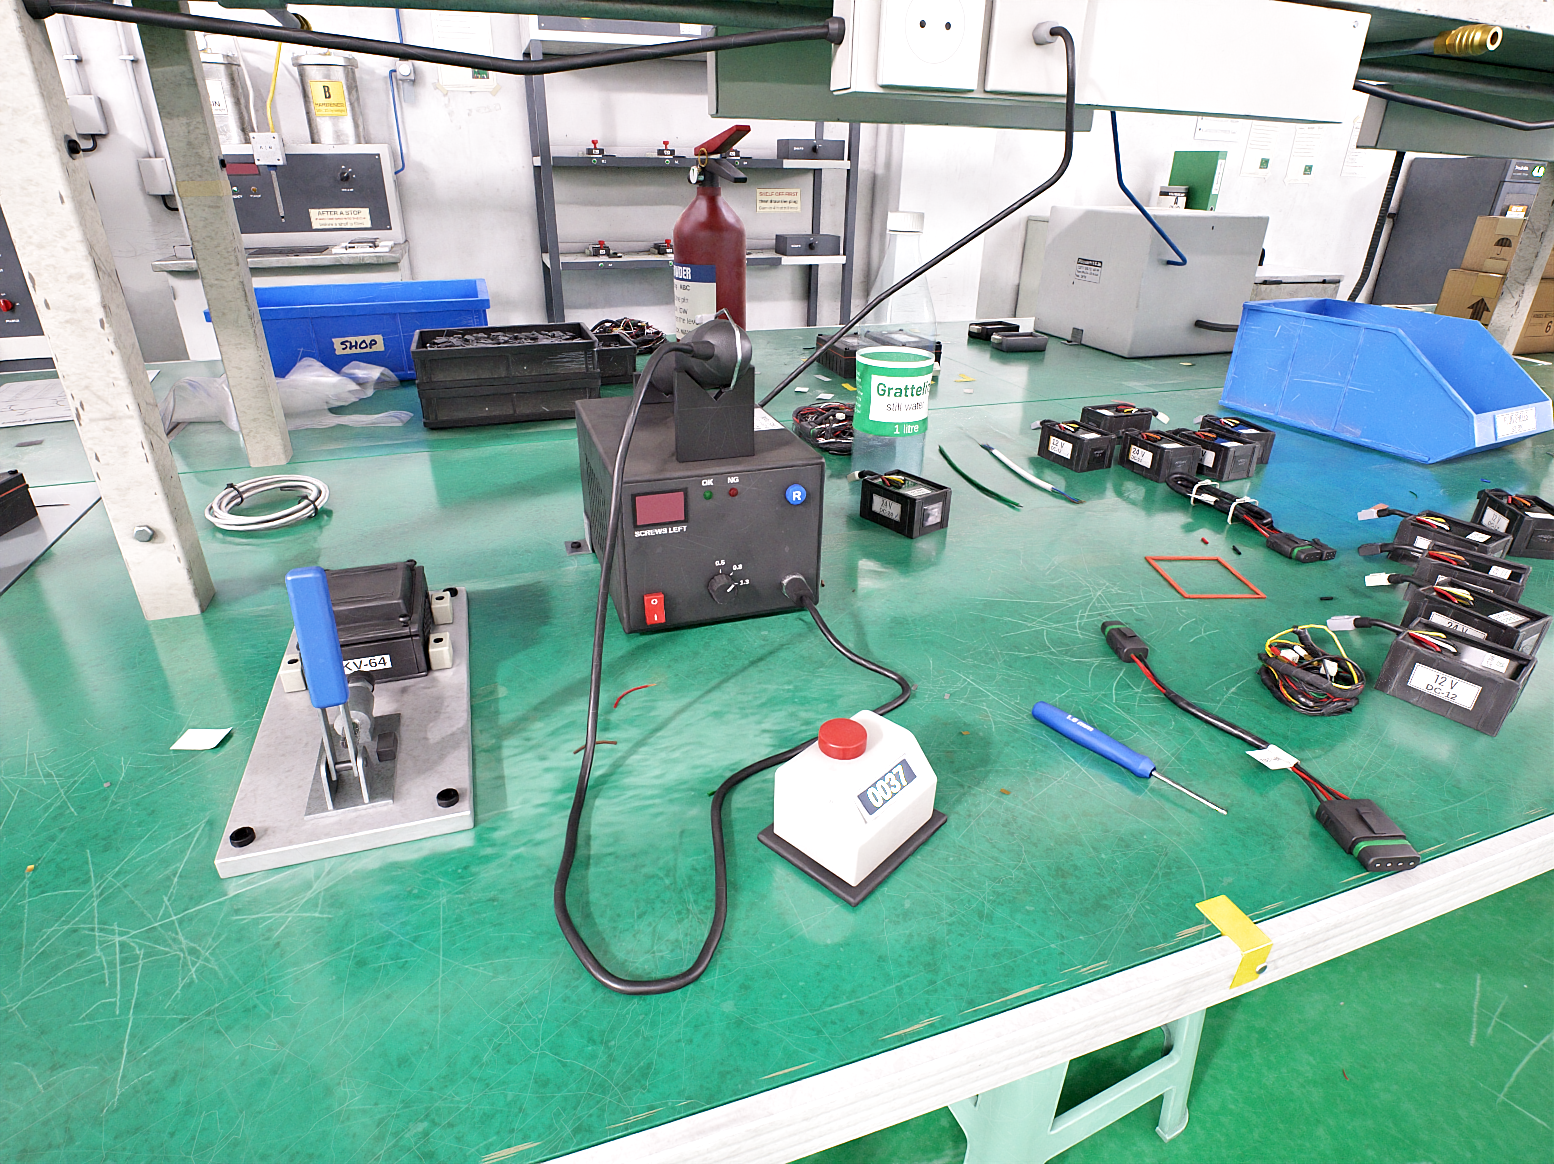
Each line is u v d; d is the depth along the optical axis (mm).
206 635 588
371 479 887
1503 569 633
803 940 363
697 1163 290
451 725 479
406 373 1278
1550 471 972
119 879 385
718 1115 294
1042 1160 908
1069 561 720
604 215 3402
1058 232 1643
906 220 775
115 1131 282
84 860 395
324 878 390
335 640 400
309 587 388
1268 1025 1178
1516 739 497
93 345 523
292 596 386
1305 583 688
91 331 519
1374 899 384
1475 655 517
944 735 497
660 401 698
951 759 477
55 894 376
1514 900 1382
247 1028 320
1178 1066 974
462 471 912
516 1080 304
